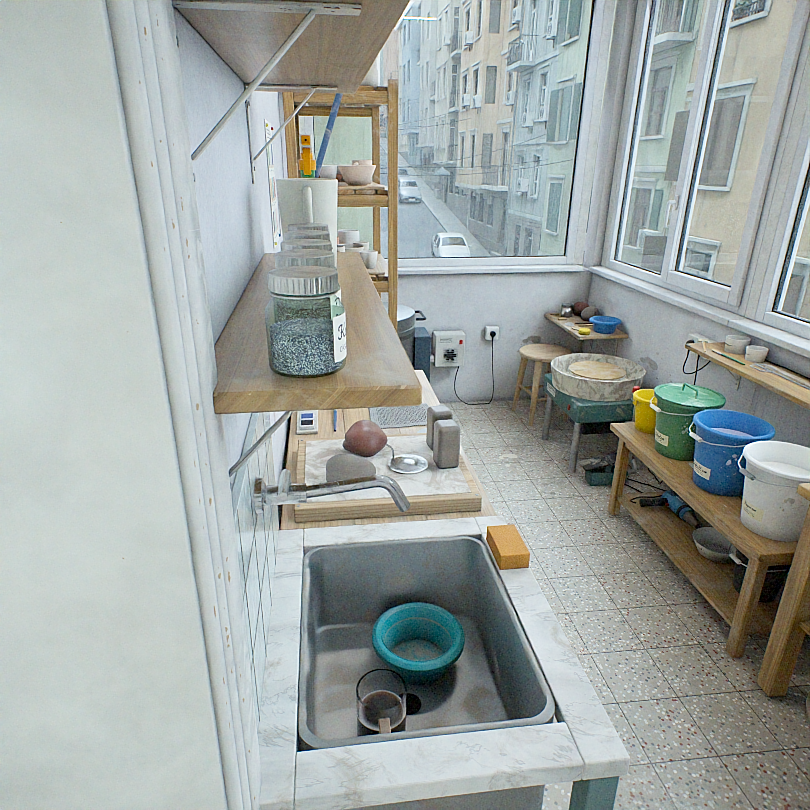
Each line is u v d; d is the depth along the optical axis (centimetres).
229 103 84.9
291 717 79.6
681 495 231.7
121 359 42.2
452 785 72.3
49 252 39.1
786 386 215.7
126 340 41.8
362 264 113.6
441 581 120.4
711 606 229.4
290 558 111.0
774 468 183.4
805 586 175.0
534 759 74.3
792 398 207.2
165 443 45.0
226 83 82.9
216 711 56.5
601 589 237.6
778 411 240.7
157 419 44.2
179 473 46.8
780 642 184.7
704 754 172.7
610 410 312.1
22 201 37.8
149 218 39.8
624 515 287.3
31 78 35.5
